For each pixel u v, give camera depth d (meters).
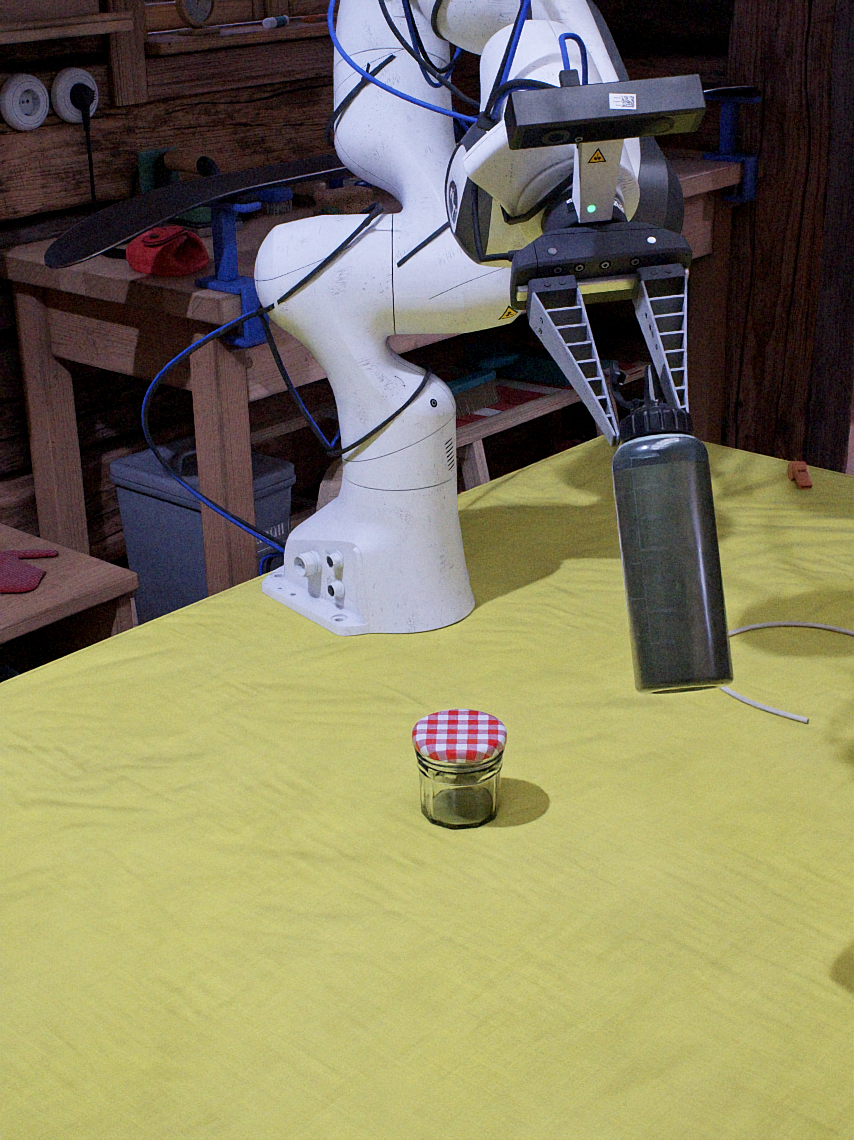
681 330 1.106
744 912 1.190
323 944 1.165
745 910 1.193
